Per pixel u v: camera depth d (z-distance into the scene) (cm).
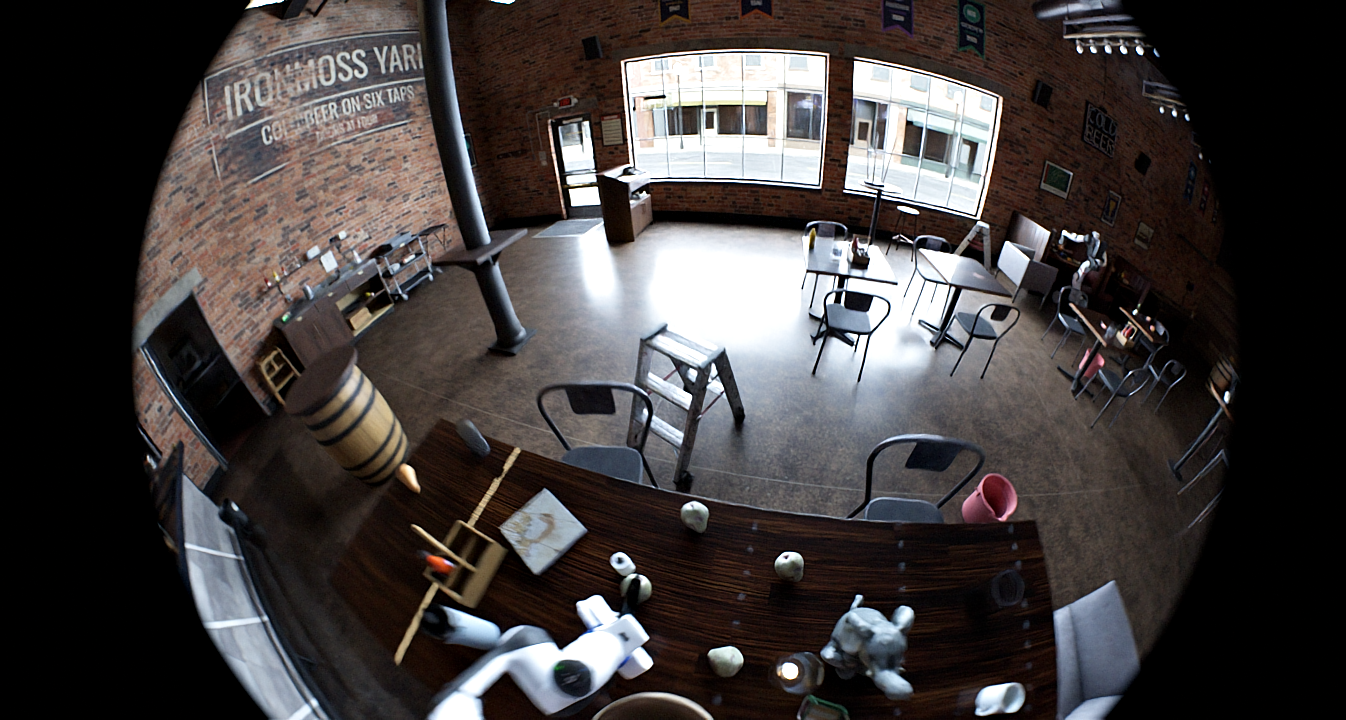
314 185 253.7
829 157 465.1
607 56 434.4
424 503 89.0
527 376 277.2
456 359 301.6
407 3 247.8
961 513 153.3
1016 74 251.7
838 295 284.7
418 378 280.0
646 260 453.8
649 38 404.1
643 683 53.9
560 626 64.3
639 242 512.5
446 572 66.2
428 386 270.2
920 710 37.5
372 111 301.7
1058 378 225.5
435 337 337.6
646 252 477.1
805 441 213.2
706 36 387.1
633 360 288.0
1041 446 173.2
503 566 76.0
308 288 272.5
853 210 507.0
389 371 290.9
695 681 54.2
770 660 56.9
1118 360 221.4
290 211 227.4
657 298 369.0
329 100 220.8
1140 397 170.7
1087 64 153.5
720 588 73.0
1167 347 222.8
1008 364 251.5
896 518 106.2
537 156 581.6
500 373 281.7
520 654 36.9
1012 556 61.0
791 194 523.0
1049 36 170.6
